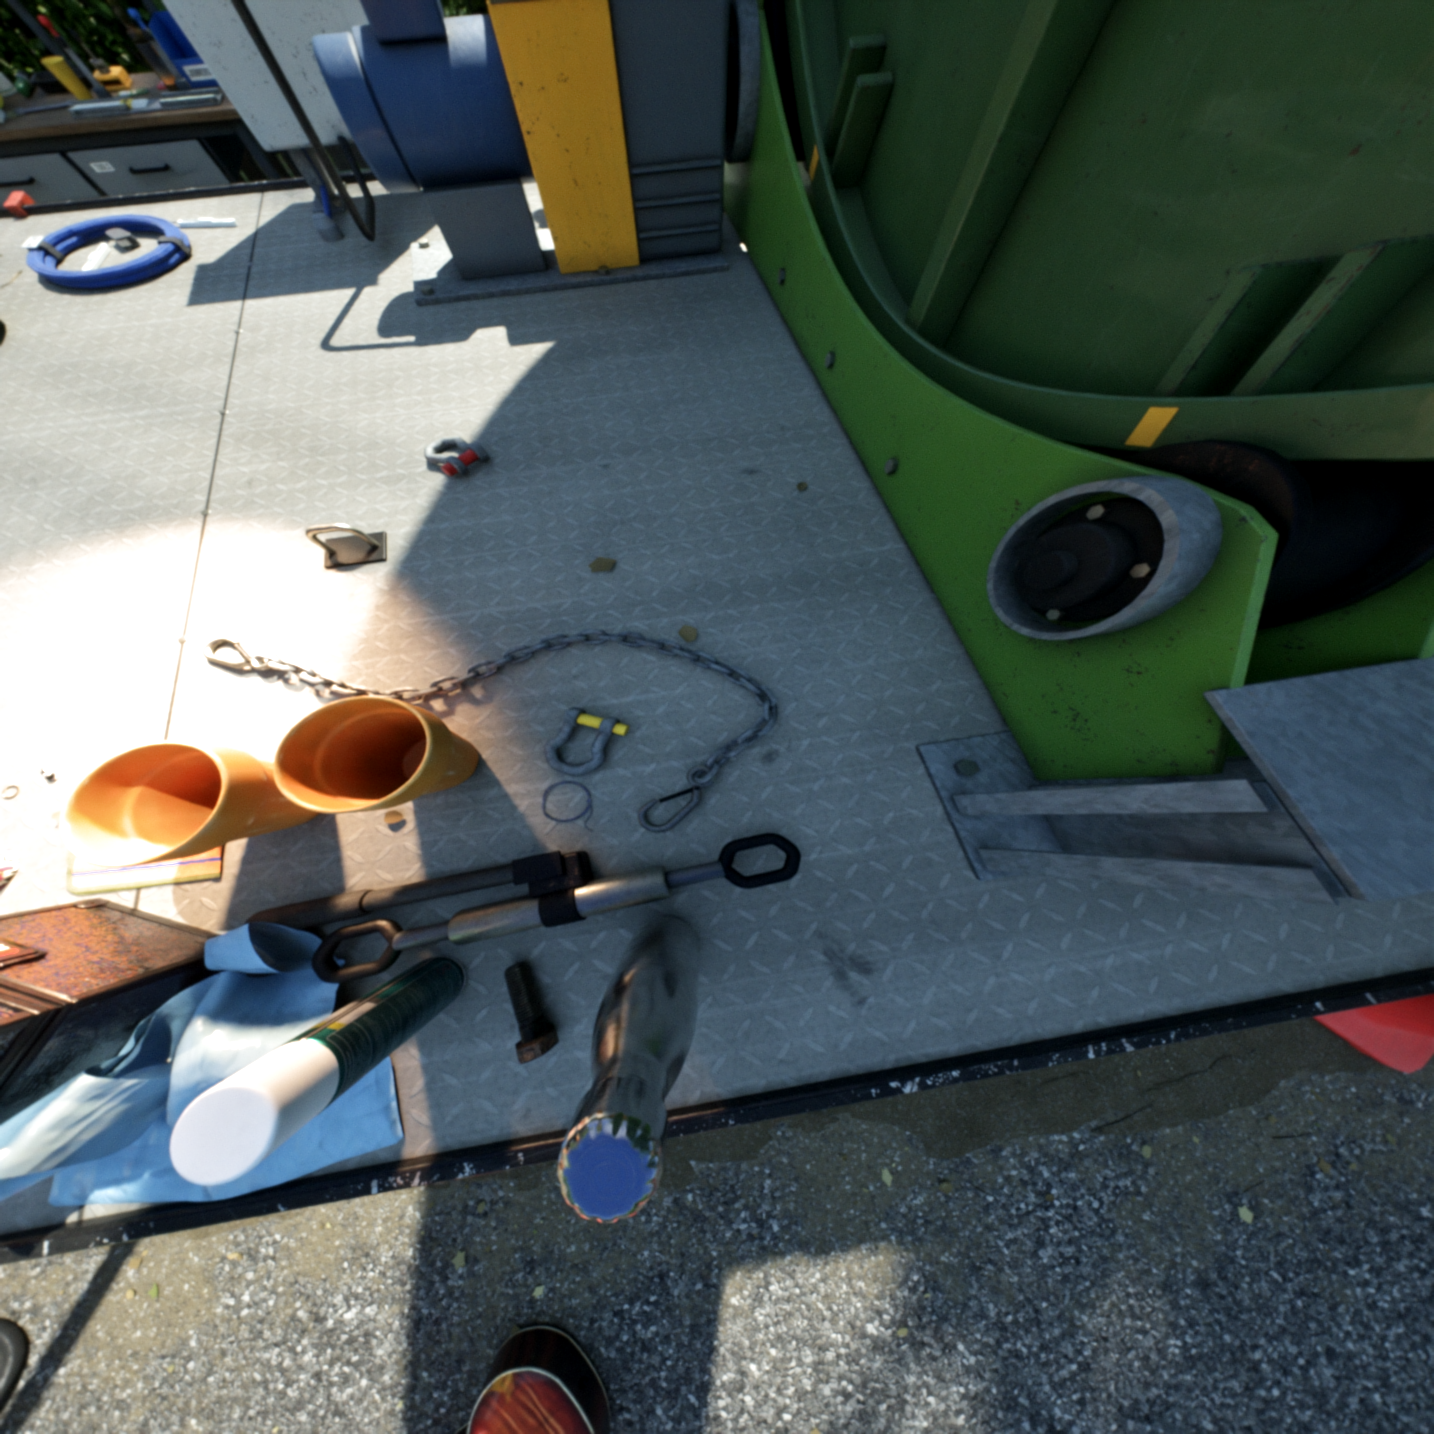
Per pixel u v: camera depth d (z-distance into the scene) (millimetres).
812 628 528
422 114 591
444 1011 394
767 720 469
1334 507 252
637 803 457
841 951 406
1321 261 249
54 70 1450
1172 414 289
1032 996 391
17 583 572
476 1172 345
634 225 729
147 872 439
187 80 1525
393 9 525
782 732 482
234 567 576
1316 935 404
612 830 448
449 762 380
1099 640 345
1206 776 419
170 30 1515
